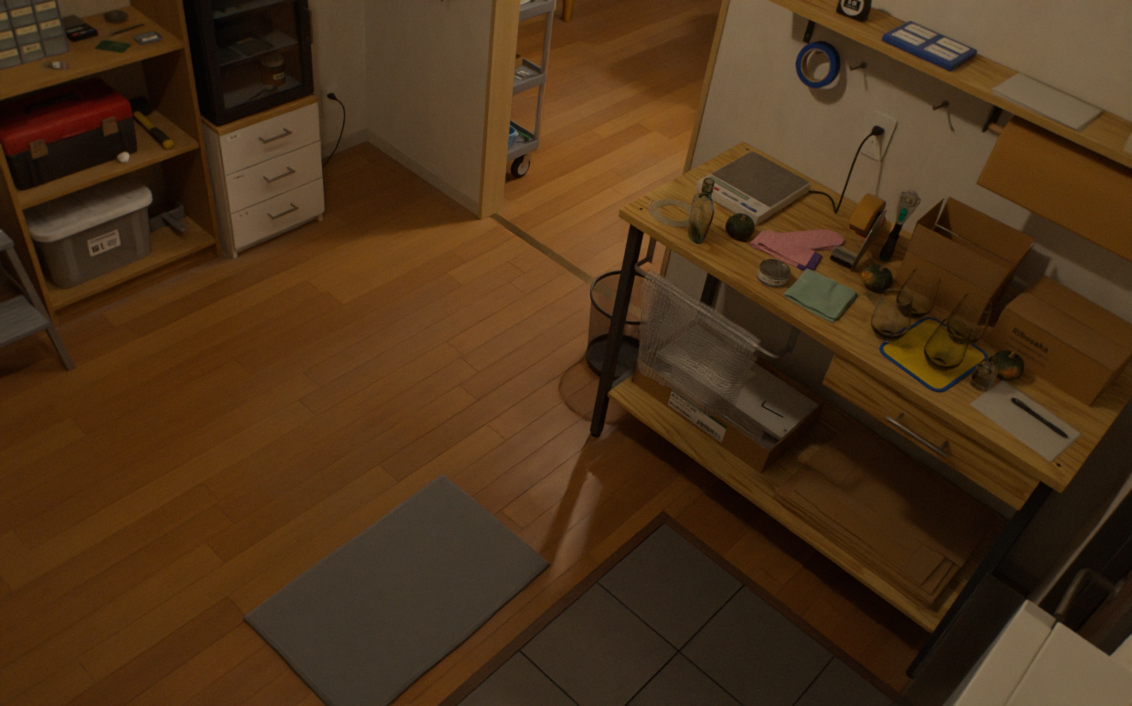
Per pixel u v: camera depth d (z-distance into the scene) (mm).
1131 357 2218
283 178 3397
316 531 2682
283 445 2882
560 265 3667
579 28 5130
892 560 2547
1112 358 2122
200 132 3111
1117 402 2189
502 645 2508
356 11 3695
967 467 2137
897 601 2521
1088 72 2114
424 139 3832
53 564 2507
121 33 2889
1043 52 2157
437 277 3525
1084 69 2117
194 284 3332
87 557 2534
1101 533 1658
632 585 2690
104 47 2816
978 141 2346
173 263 3352
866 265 2442
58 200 3062
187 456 2808
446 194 3897
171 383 2999
